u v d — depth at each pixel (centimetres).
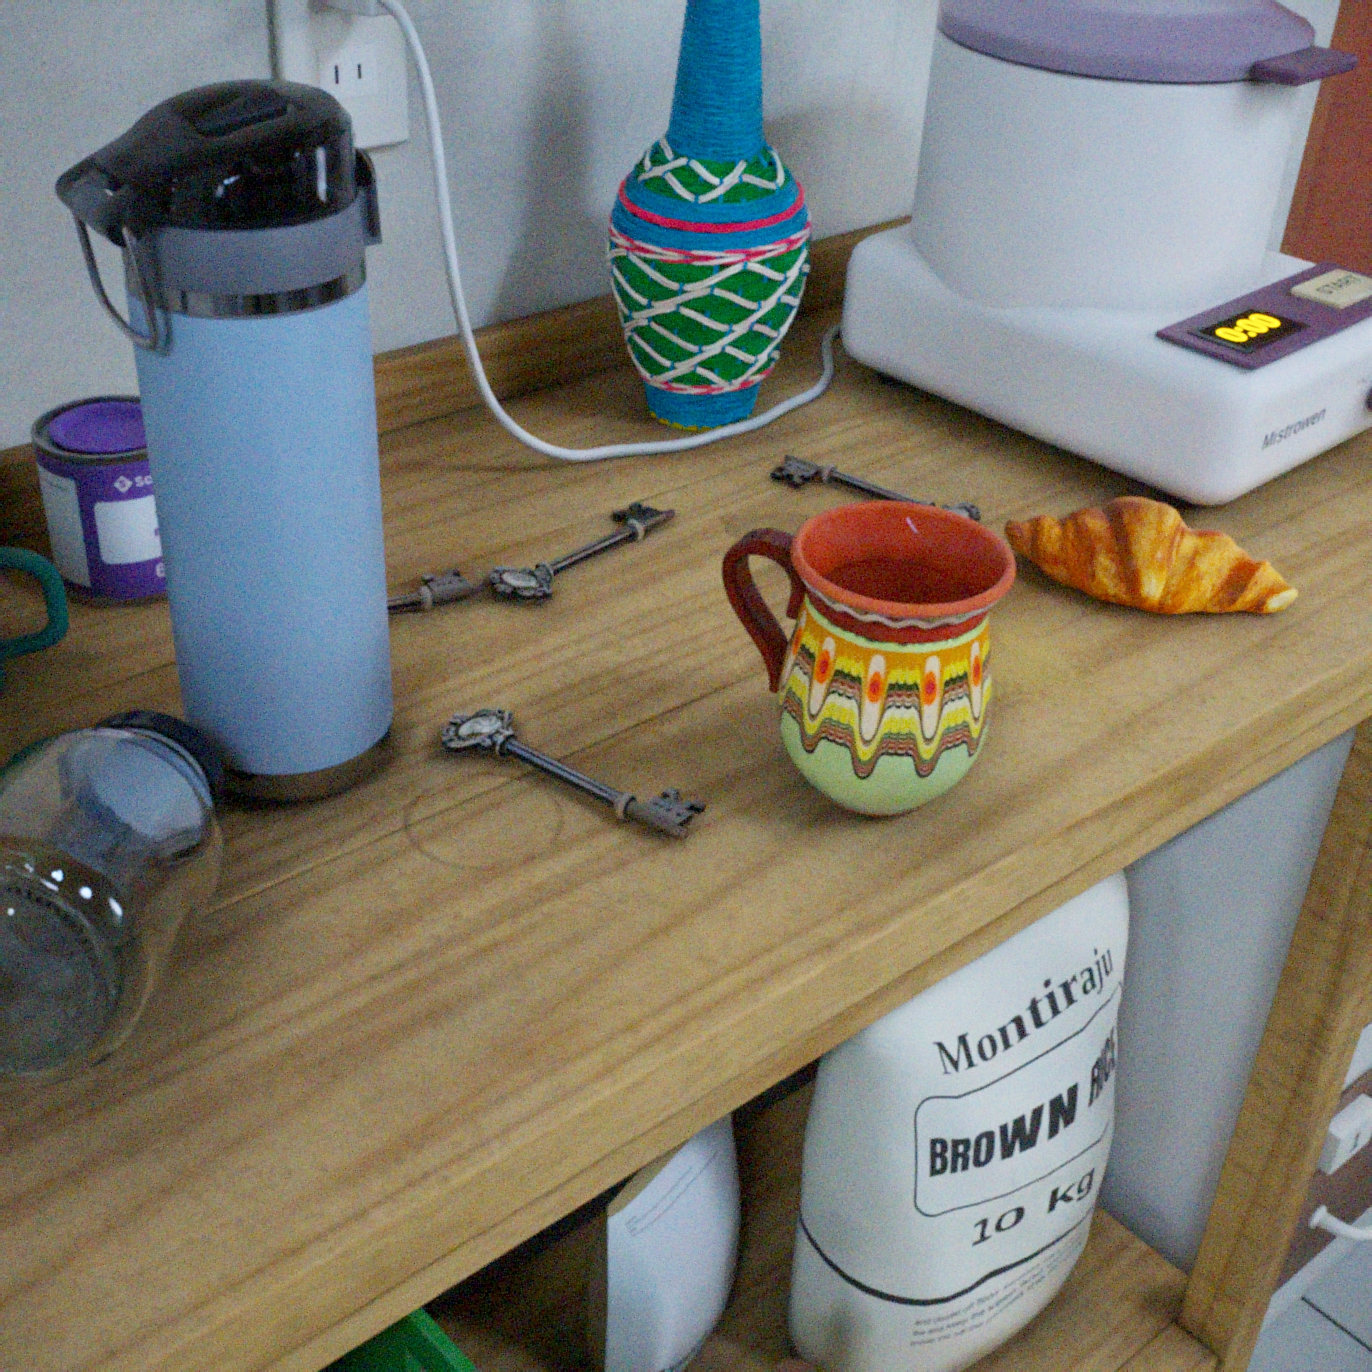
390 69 89.1
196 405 59.2
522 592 82.0
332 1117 55.9
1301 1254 148.9
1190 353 90.2
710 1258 124.0
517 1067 58.1
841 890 66.4
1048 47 88.9
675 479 94.2
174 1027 58.9
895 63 113.6
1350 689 83.4
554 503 91.3
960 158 95.0
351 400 61.3
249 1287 50.5
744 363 96.3
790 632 81.7
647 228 92.1
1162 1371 130.6
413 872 66.1
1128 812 73.6
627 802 68.7
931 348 100.5
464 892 65.3
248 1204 53.0
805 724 67.5
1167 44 88.2
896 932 65.1
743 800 70.8
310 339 58.8
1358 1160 147.7
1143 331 92.2
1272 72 87.9
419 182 94.1
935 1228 116.3
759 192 91.6
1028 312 95.4
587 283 104.8
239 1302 50.1
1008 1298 124.4
